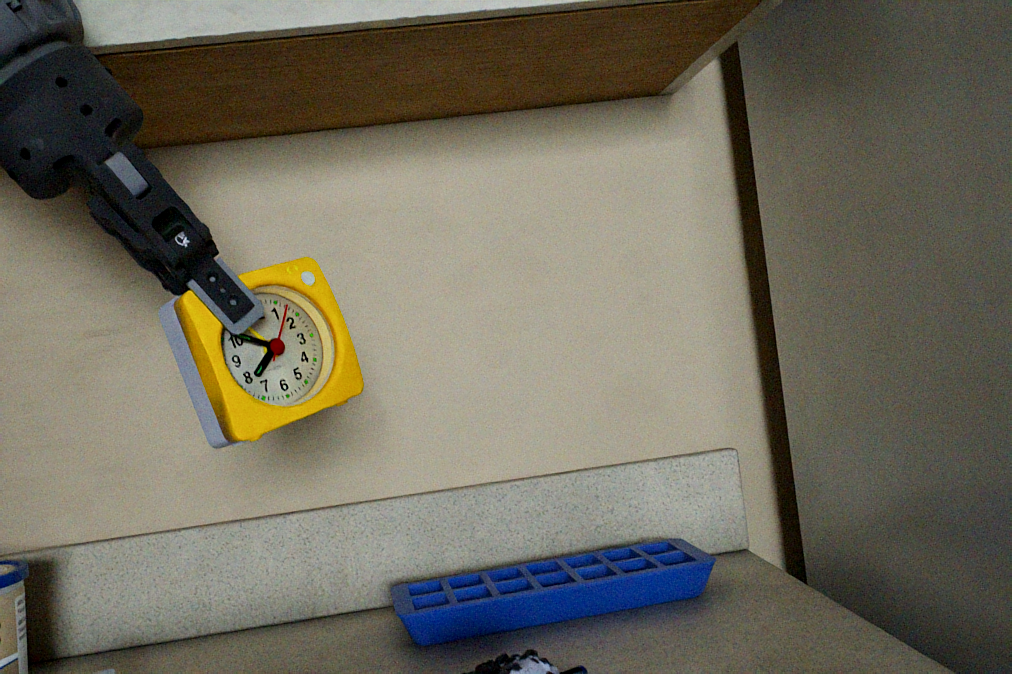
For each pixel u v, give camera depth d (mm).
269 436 969
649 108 1015
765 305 1027
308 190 975
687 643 751
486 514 968
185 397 960
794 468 950
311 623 936
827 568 903
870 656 679
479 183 994
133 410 954
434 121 990
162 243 500
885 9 684
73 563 924
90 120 518
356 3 663
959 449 664
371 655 819
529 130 1001
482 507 968
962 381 650
